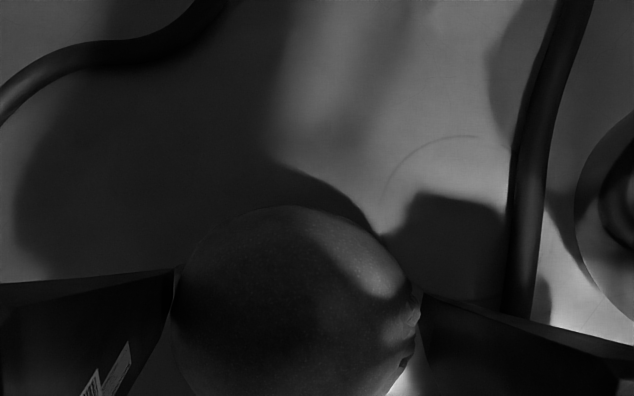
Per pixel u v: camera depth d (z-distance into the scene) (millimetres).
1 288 94
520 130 192
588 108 190
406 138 197
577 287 181
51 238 209
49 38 223
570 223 185
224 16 214
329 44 207
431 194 192
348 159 198
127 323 121
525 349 107
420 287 188
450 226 190
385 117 199
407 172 195
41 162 214
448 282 187
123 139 211
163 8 218
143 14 219
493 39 199
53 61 210
